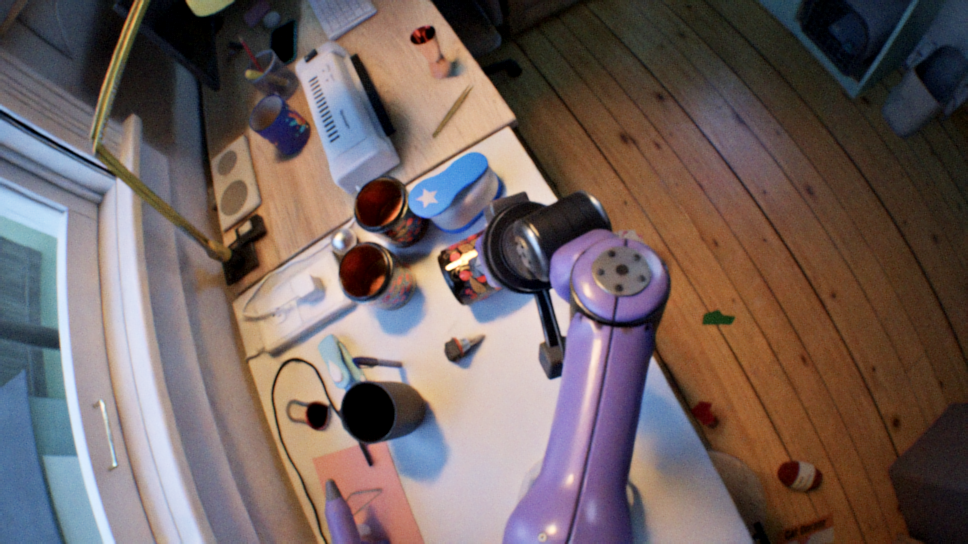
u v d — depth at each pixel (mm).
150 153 710
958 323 1009
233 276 775
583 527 151
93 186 579
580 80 1587
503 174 698
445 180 629
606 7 1661
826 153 1298
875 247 1174
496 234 318
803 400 1120
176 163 813
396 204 703
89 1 635
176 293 632
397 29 867
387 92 820
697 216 1355
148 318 511
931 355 1020
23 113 397
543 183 678
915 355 1041
